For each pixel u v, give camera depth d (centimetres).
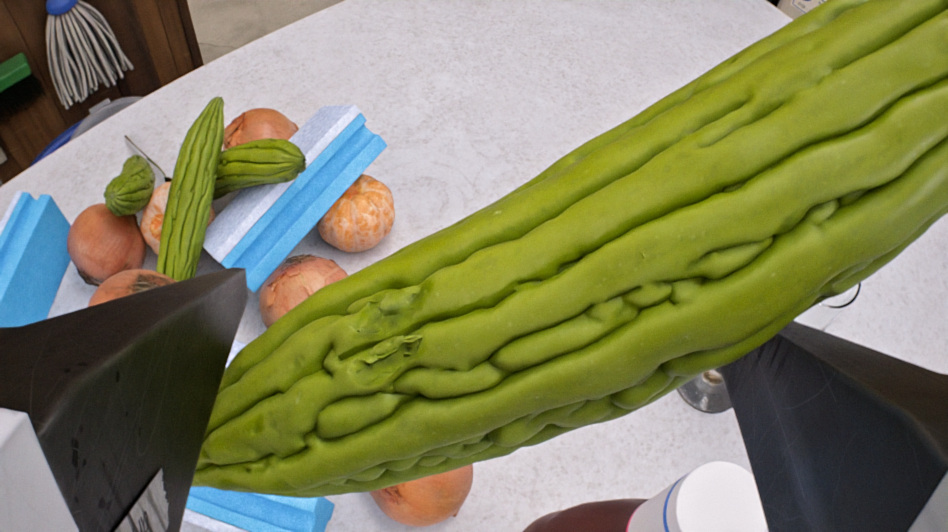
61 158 56.1
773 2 202.8
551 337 7.2
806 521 6.9
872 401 5.9
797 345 7.7
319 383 8.0
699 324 6.8
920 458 5.0
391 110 62.7
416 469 8.8
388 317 8.0
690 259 6.7
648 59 71.5
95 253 43.7
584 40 72.1
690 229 6.6
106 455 5.2
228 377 9.0
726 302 6.7
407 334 7.9
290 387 8.3
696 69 71.6
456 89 65.2
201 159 44.5
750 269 6.6
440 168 59.1
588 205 7.2
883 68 5.8
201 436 8.0
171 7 126.0
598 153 7.6
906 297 56.5
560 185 7.7
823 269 6.5
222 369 9.0
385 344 7.8
